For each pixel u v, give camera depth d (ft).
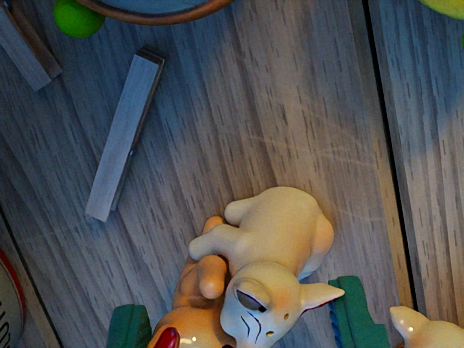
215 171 0.955
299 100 0.888
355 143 0.908
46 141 0.965
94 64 0.896
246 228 0.894
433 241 0.966
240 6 0.835
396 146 0.910
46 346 1.171
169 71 0.889
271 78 0.877
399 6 0.811
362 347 0.759
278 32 0.846
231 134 0.924
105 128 0.943
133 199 0.995
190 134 0.931
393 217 0.965
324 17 0.829
